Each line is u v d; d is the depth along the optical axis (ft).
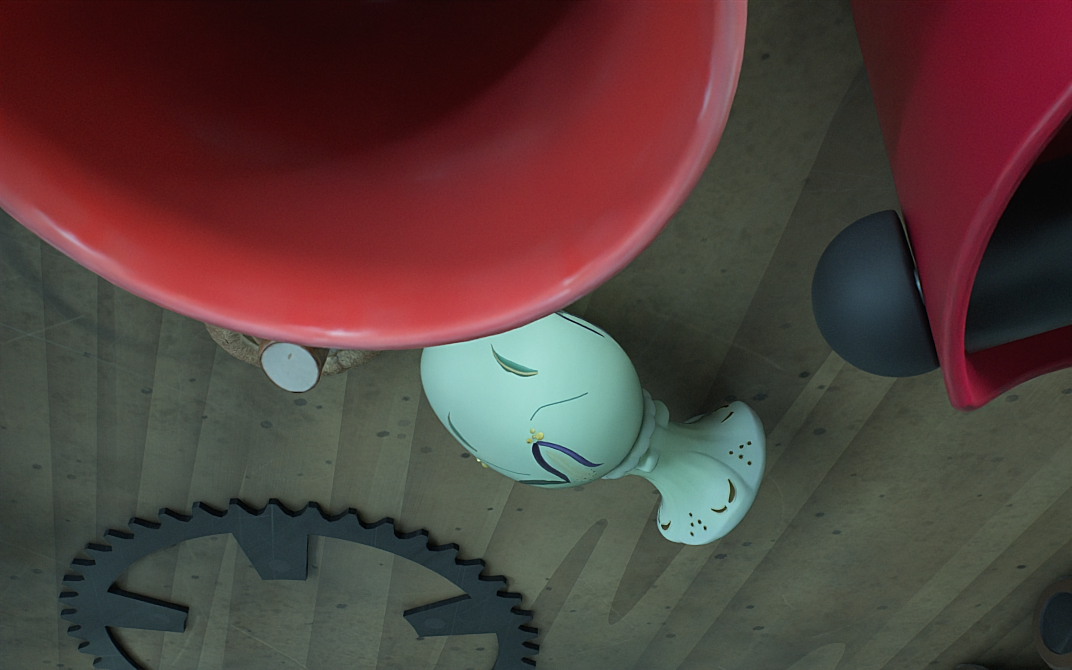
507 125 0.605
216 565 1.284
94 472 1.157
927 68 0.493
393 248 0.580
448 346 0.871
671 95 0.480
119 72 0.558
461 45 0.664
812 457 1.113
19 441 1.121
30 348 1.019
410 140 0.624
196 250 0.550
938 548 1.227
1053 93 0.386
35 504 1.202
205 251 0.553
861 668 1.433
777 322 0.974
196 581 1.311
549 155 0.570
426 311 0.554
